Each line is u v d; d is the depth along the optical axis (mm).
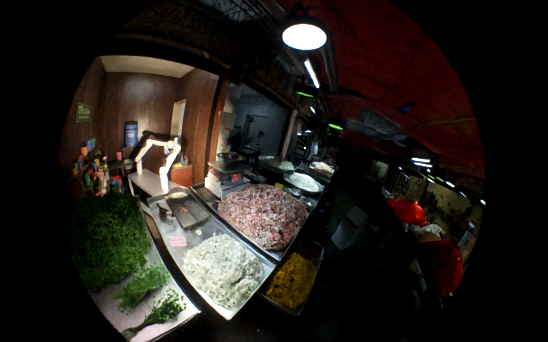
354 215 1875
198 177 1936
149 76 1278
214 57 850
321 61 1003
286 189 1930
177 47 516
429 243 642
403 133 1500
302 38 360
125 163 1430
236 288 510
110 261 169
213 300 414
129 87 1007
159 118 2071
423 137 1102
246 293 510
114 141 1224
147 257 417
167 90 1877
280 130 3386
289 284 714
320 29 263
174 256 575
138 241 379
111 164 1180
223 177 1313
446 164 947
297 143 6734
